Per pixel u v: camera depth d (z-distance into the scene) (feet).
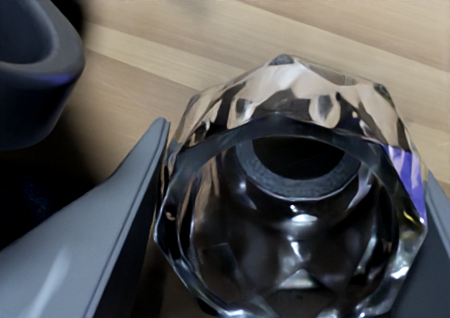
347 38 0.564
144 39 0.583
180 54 0.585
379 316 0.666
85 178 0.642
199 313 0.688
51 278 0.393
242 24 0.569
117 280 0.440
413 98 0.578
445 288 0.475
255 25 0.568
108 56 0.593
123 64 0.594
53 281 0.392
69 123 0.622
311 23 0.563
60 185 0.644
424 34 0.556
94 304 0.385
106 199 0.462
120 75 0.598
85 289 0.391
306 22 0.563
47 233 0.424
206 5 0.566
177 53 0.585
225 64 0.584
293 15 0.562
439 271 0.489
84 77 0.603
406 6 0.549
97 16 0.580
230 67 0.585
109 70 0.598
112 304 0.441
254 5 0.562
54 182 0.645
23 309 0.371
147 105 0.607
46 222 0.433
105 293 0.404
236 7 0.564
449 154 0.594
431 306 0.492
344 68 0.574
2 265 0.395
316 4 0.556
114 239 0.430
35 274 0.394
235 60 0.582
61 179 0.645
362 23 0.558
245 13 0.565
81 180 0.643
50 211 0.654
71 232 0.429
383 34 0.560
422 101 0.578
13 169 0.645
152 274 0.676
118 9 0.576
